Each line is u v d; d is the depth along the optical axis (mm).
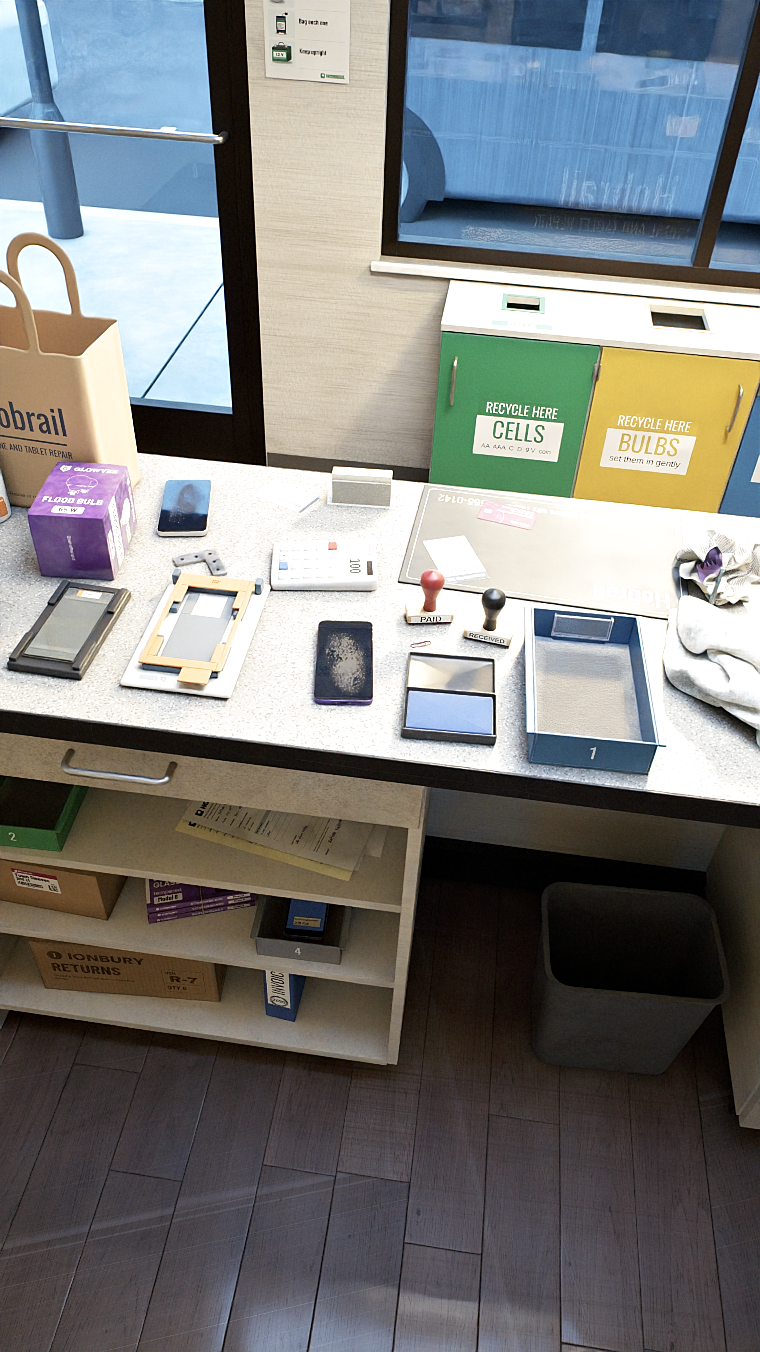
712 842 1910
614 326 2524
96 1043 1764
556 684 1172
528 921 1997
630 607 1297
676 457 2655
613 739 1044
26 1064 1730
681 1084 1754
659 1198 1607
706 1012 1576
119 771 1200
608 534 1426
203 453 3275
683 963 1761
